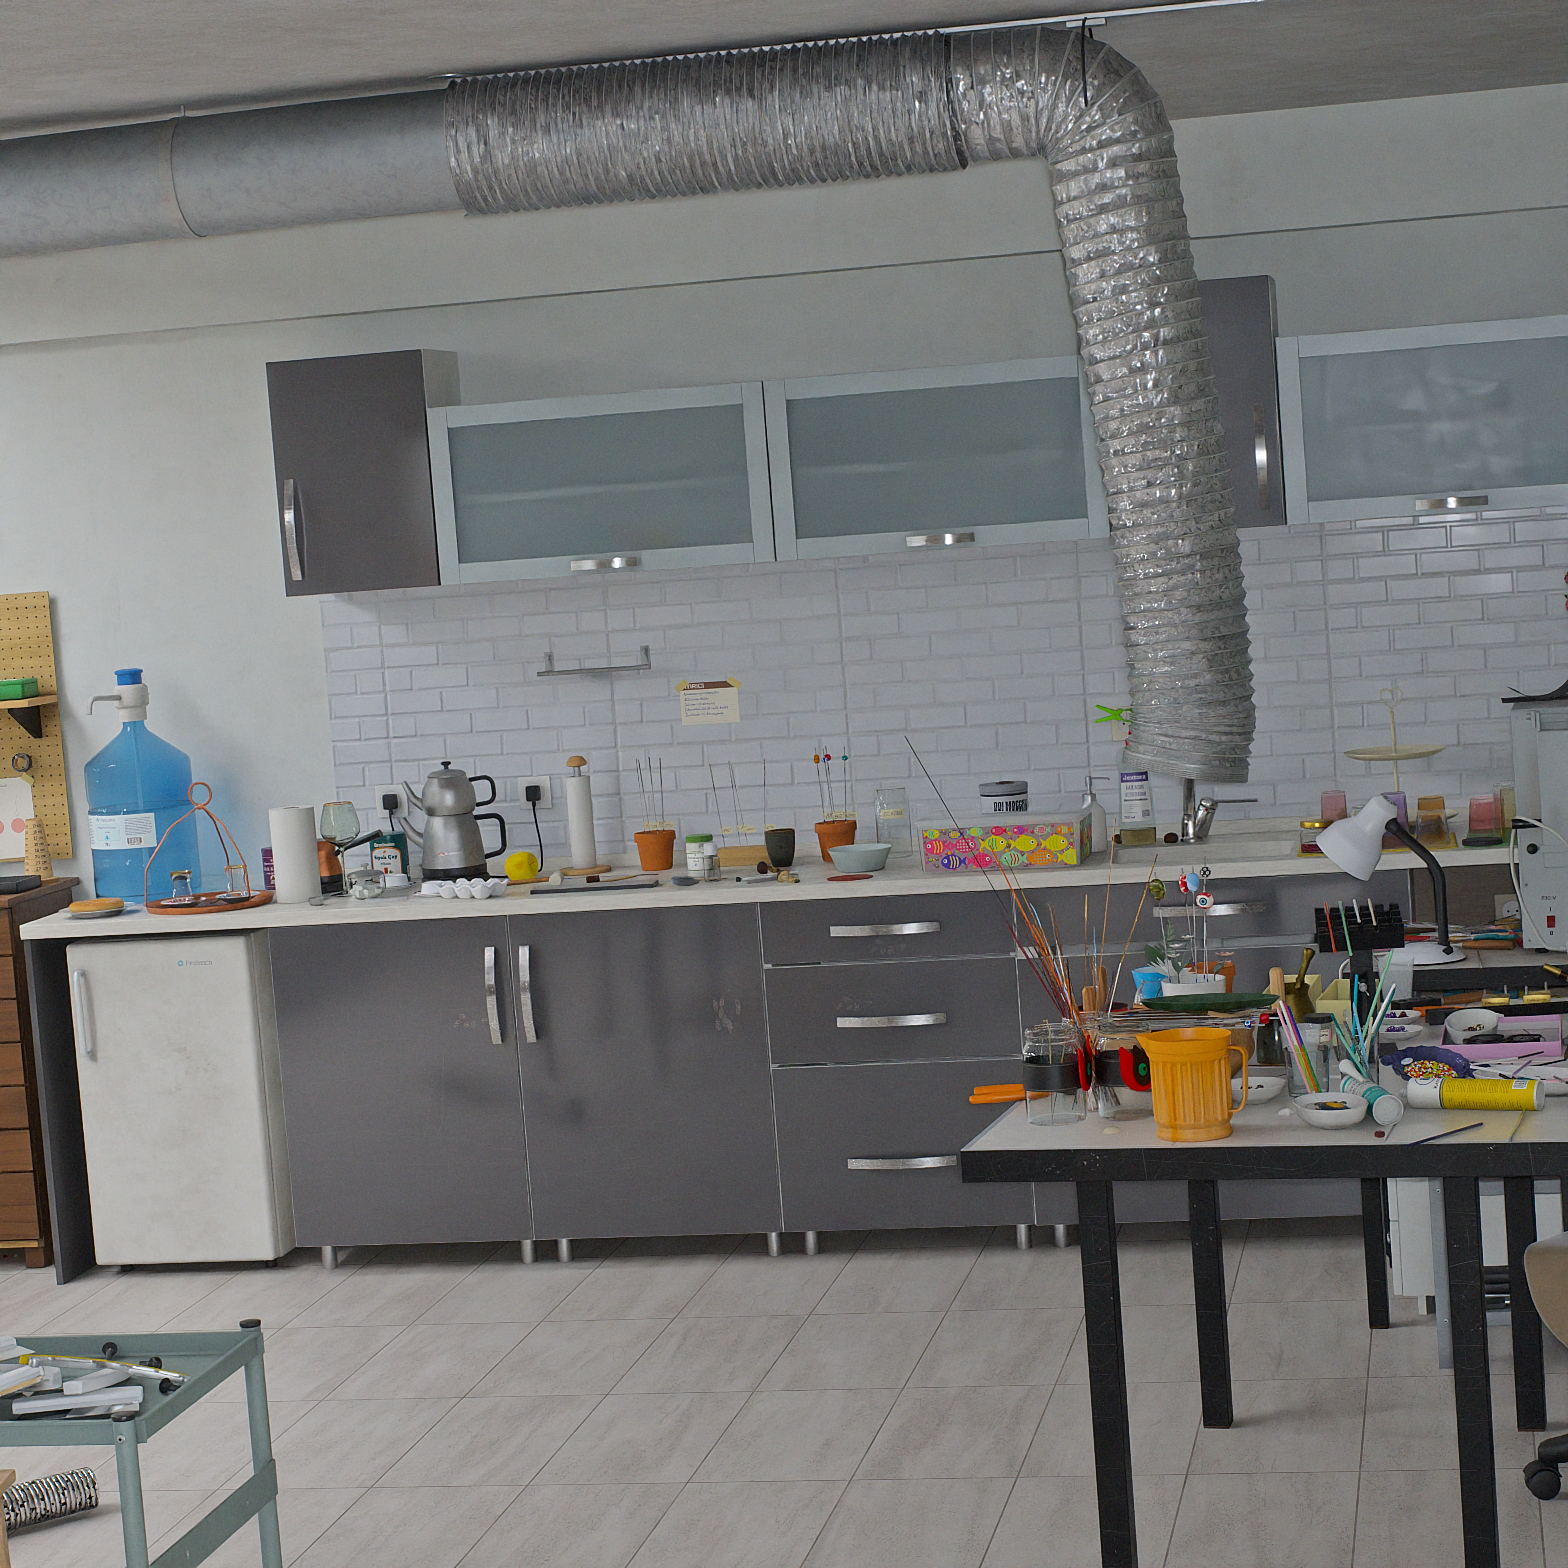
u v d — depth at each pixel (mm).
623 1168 7985
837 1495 6081
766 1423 6589
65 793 8778
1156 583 5957
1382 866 7558
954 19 5953
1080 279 5959
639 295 8376
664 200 8239
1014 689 8289
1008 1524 5837
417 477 8202
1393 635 8099
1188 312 5940
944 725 8331
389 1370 7222
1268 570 8140
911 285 8243
